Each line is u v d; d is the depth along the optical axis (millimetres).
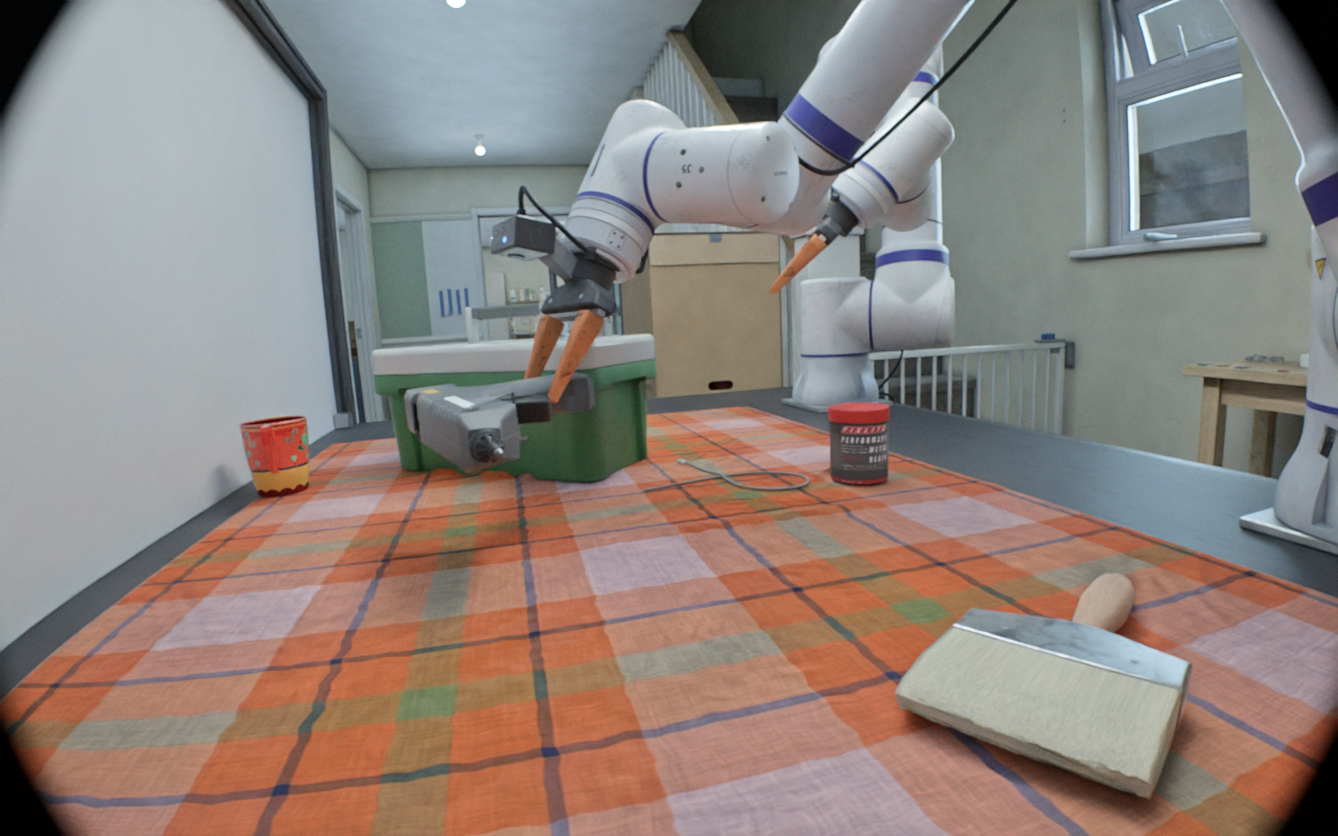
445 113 4228
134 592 540
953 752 300
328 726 345
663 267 2016
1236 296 1646
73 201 565
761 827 263
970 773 284
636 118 712
